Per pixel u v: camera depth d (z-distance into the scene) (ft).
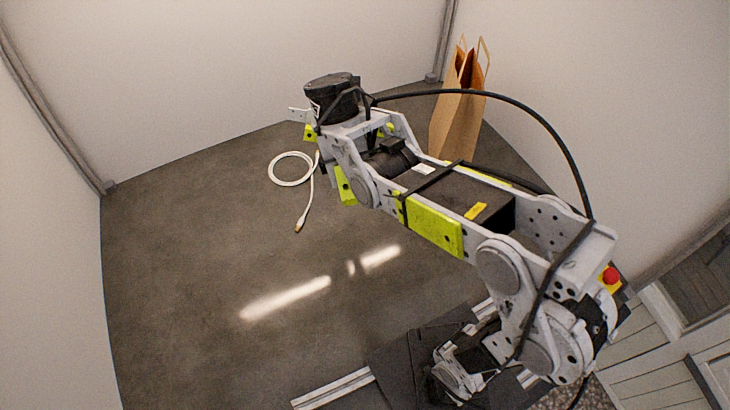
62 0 1.514
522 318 0.778
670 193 1.775
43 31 1.567
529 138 2.907
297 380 1.942
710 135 1.387
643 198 1.999
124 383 1.816
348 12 2.717
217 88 2.687
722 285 5.187
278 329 2.132
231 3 2.204
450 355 1.302
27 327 1.185
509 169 2.993
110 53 1.982
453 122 2.333
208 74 2.549
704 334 2.537
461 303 2.258
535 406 4.244
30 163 1.664
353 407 1.855
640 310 3.435
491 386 1.815
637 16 1.551
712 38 1.165
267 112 3.134
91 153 2.446
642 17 1.523
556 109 2.500
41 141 1.864
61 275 1.695
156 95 2.435
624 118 1.950
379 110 1.333
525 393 1.775
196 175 2.882
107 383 1.694
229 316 2.165
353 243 2.525
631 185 2.069
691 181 1.598
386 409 1.849
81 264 2.006
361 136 1.356
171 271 2.335
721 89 1.228
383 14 2.880
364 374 1.898
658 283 3.324
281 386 1.914
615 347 3.958
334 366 2.003
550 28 2.220
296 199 2.749
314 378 1.954
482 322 1.388
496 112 3.181
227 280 2.320
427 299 2.277
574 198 2.645
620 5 1.623
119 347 1.959
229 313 2.178
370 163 1.204
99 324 1.938
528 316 0.791
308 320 2.176
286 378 1.946
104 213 2.615
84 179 2.476
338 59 3.054
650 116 1.753
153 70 2.271
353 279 2.358
